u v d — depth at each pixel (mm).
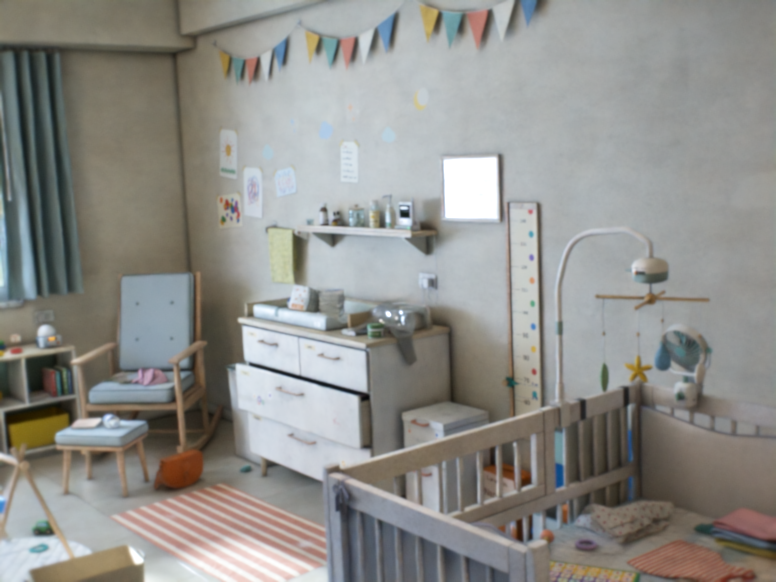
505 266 4276
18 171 5700
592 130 3814
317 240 5400
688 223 3522
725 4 3307
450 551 2051
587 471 3010
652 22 3542
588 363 3968
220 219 6233
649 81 3581
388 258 4920
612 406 3024
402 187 4768
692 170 3483
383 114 4817
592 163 3833
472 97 4314
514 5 4057
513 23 4073
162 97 6426
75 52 6039
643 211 3669
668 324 3641
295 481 5153
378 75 4812
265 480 5190
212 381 6585
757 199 3299
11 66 5622
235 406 5588
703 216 3470
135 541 4420
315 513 4674
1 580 4006
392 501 2148
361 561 2283
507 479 4171
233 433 6122
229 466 5457
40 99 5785
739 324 3408
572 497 2936
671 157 3545
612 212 3784
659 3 3510
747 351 3395
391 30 4695
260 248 5890
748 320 3378
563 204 3974
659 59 3537
